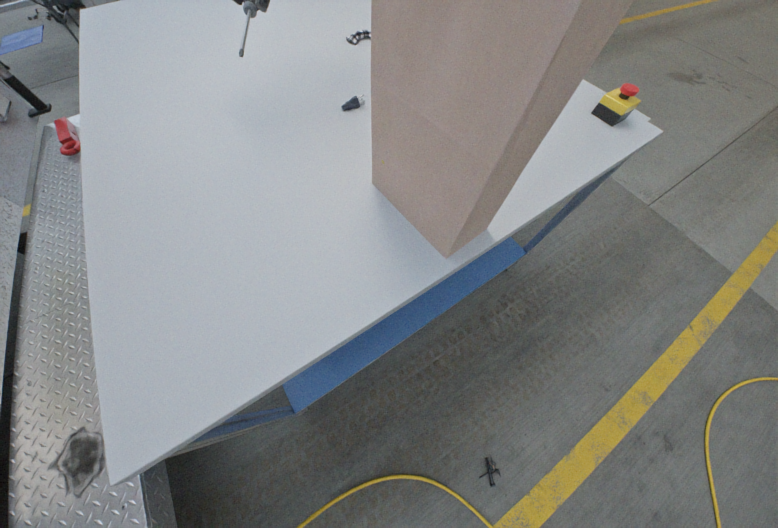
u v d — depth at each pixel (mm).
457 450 1016
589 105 688
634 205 1676
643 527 897
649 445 1026
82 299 760
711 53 2965
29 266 809
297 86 697
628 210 1653
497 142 242
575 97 705
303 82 707
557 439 1037
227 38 841
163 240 448
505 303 1324
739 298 1359
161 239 449
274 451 1001
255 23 903
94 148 565
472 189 301
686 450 1016
